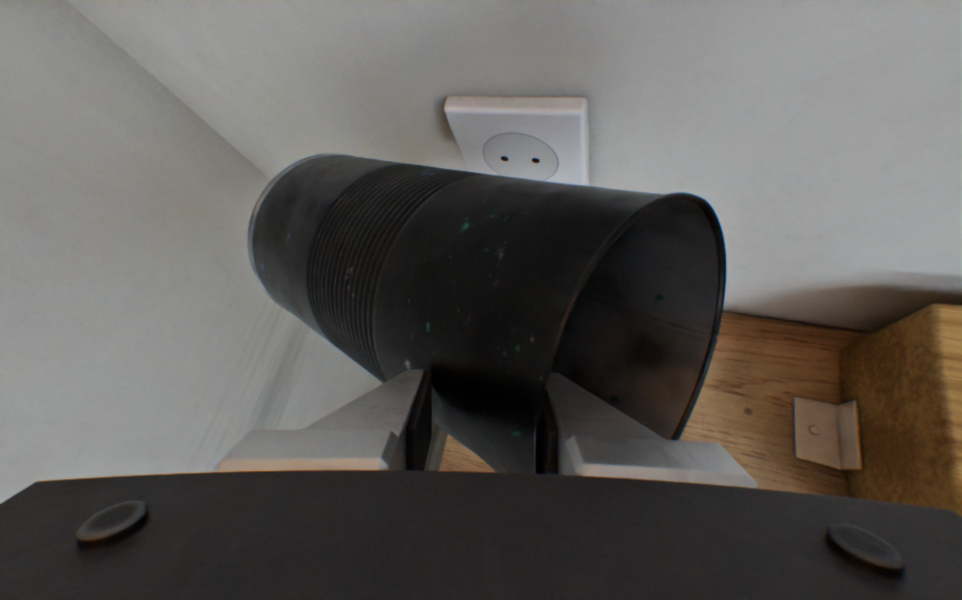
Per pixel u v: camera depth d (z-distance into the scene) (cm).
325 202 19.6
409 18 23.7
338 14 24.8
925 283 34.4
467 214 14.1
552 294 10.6
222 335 43.0
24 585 5.6
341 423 10.0
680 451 8.5
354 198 18.5
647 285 18.3
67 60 30.6
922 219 28.5
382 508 6.4
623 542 5.9
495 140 28.5
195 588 5.3
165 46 31.4
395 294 14.5
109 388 35.1
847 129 23.7
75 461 34.2
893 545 6.3
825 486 39.2
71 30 30.7
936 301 36.2
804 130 24.2
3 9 28.2
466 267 12.7
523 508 6.4
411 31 24.4
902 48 19.9
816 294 39.2
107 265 33.7
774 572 5.7
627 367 19.0
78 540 5.9
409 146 33.9
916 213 28.1
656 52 21.9
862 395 37.9
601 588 5.3
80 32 31.1
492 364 11.3
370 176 19.5
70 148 31.1
